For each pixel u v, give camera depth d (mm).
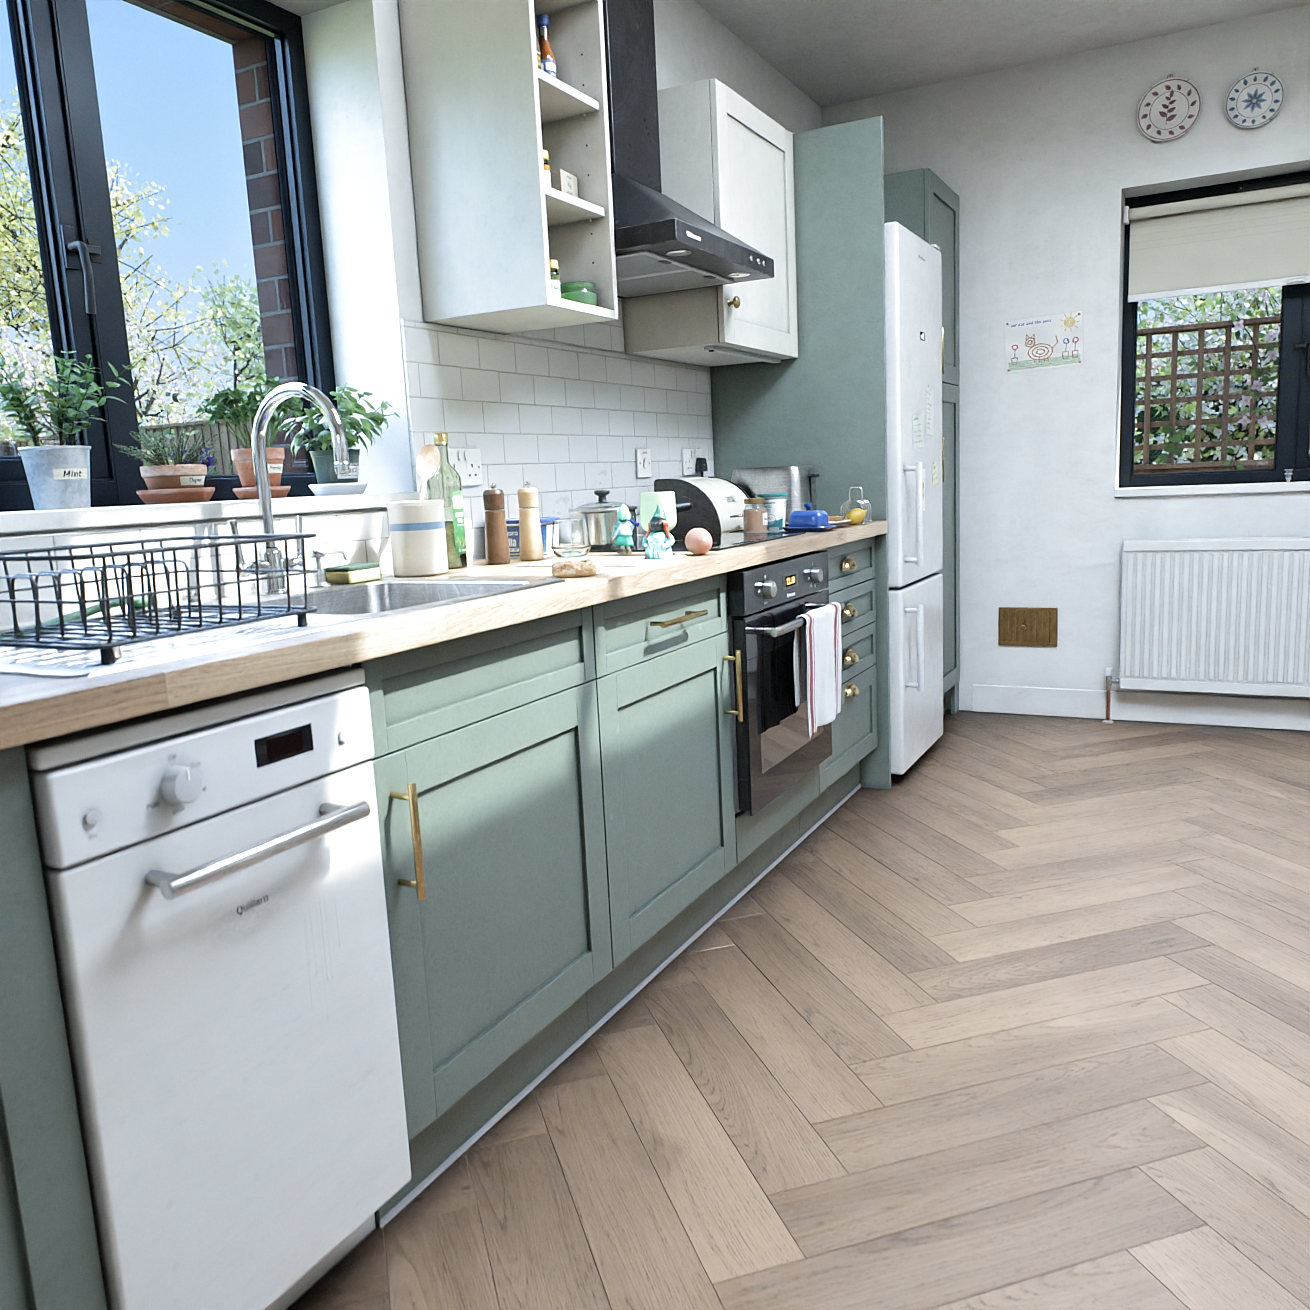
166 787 1136
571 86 2427
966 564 4640
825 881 2855
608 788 2023
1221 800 3360
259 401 2091
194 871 1124
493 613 1618
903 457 3514
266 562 1874
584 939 1980
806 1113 1829
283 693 1296
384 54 2248
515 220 2230
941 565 4041
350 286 2362
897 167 4499
